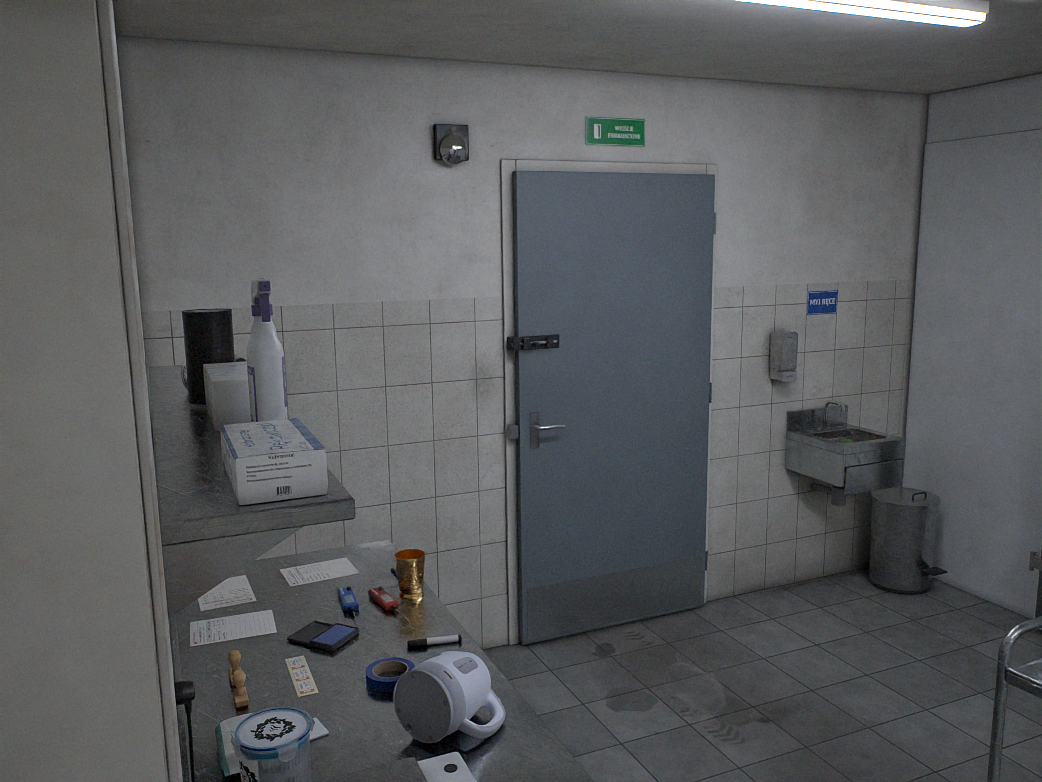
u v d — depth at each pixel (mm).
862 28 2988
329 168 3292
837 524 4644
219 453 1393
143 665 771
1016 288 4046
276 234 3252
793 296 4285
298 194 3261
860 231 4393
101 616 751
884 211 4437
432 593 2426
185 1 2535
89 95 686
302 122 3227
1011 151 4013
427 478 3650
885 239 4469
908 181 4470
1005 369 4133
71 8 672
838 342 4449
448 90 3430
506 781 1578
